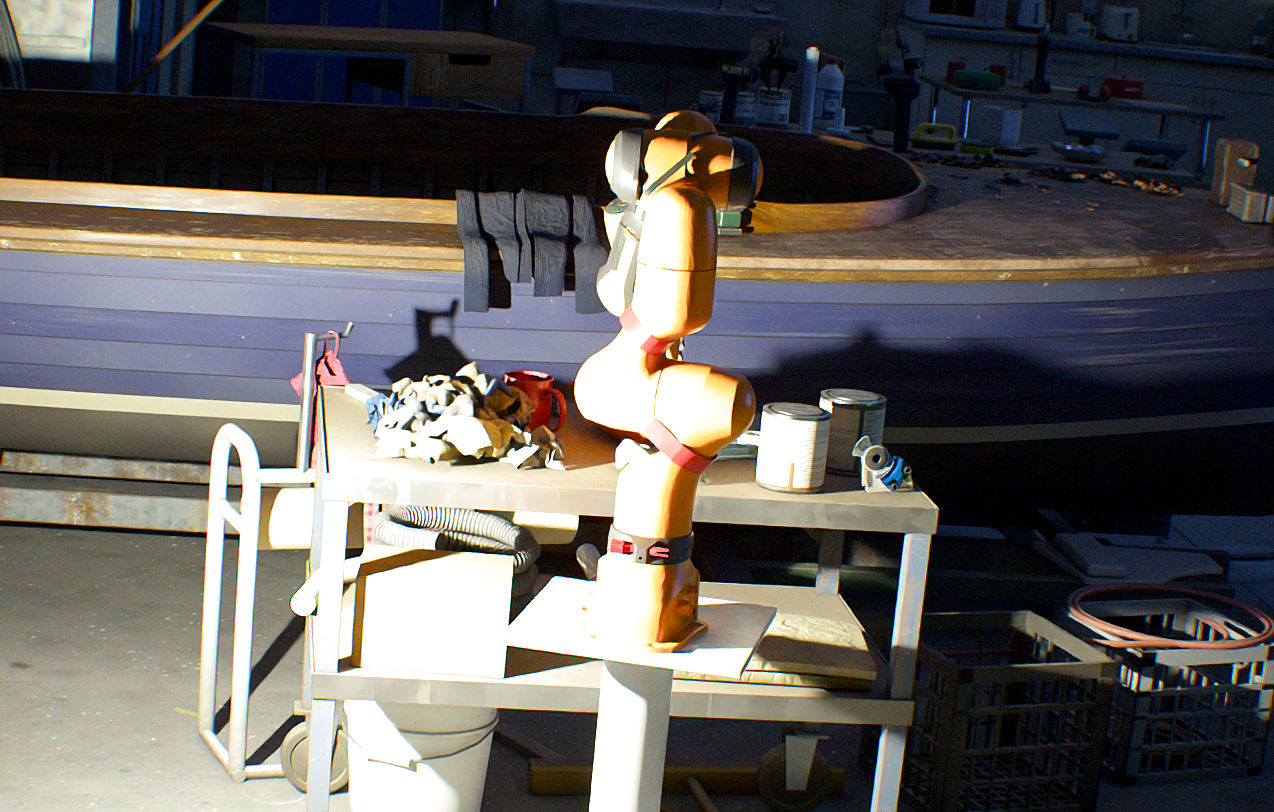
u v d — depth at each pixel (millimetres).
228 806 4751
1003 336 5713
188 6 13508
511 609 4508
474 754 4644
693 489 3839
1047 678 4977
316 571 4602
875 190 7239
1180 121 14177
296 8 13642
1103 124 10460
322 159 7152
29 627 5650
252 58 8920
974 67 13984
